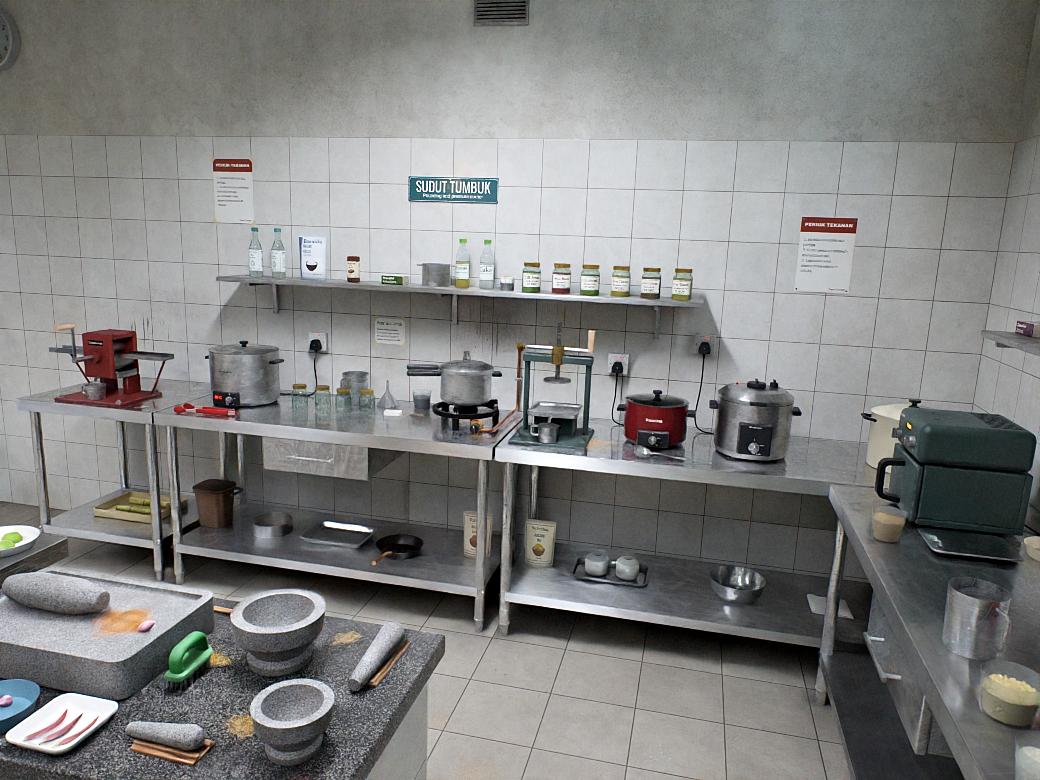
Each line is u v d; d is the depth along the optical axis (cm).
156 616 160.2
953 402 301.3
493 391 346.0
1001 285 281.4
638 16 301.5
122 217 374.3
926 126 285.2
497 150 324.7
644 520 340.8
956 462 213.5
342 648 163.9
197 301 373.4
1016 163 276.9
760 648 301.9
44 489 345.7
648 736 246.1
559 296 306.2
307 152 345.1
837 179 295.8
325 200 347.5
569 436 300.5
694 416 292.6
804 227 301.5
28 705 136.0
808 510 322.8
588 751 237.9
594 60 308.5
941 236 291.1
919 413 227.7
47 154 377.5
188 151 359.0
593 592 301.2
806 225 301.2
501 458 285.8
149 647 148.1
